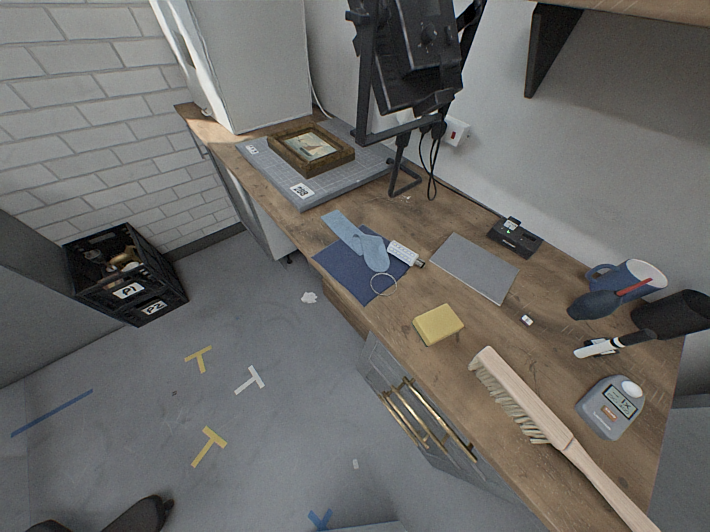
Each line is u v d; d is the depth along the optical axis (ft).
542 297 1.810
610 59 1.422
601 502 1.114
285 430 3.547
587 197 1.829
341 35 2.807
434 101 1.344
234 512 2.998
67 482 3.057
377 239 1.996
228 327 4.441
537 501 1.100
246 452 3.362
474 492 3.271
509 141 2.039
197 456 3.298
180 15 2.274
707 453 1.566
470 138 2.274
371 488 3.223
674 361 1.568
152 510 2.688
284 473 3.254
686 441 1.629
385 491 3.214
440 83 1.464
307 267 5.417
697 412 1.501
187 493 3.072
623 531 1.059
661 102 1.362
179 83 3.435
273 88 2.988
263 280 5.123
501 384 1.226
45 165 3.113
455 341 1.547
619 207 1.720
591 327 1.681
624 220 1.734
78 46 2.690
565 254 2.114
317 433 3.552
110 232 4.010
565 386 1.423
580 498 1.117
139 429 3.435
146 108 3.381
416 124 1.719
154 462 3.231
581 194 1.848
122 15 2.746
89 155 3.318
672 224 1.565
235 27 2.383
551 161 1.887
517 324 1.655
